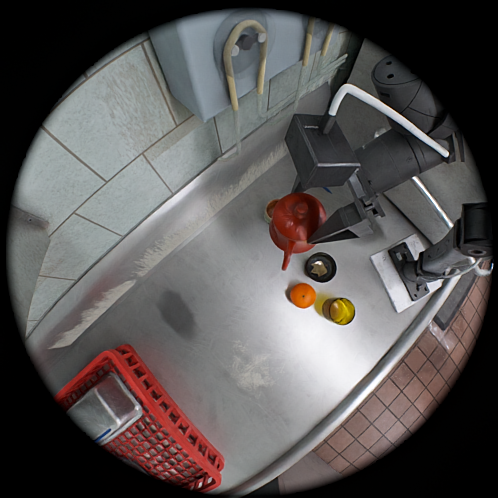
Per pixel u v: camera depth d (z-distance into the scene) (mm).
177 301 669
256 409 602
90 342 645
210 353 637
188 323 655
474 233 301
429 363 1386
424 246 691
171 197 504
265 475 537
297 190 333
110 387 566
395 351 604
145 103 280
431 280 549
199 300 669
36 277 217
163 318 659
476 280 1495
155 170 400
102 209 373
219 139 465
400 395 1349
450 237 386
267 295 669
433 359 1390
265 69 273
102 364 611
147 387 607
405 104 153
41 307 423
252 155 565
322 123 181
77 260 418
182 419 578
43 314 445
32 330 444
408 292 647
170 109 318
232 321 655
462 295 1466
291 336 643
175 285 679
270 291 671
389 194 703
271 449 576
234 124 460
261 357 633
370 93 503
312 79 518
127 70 223
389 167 212
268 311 659
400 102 154
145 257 571
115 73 215
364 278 674
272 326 650
